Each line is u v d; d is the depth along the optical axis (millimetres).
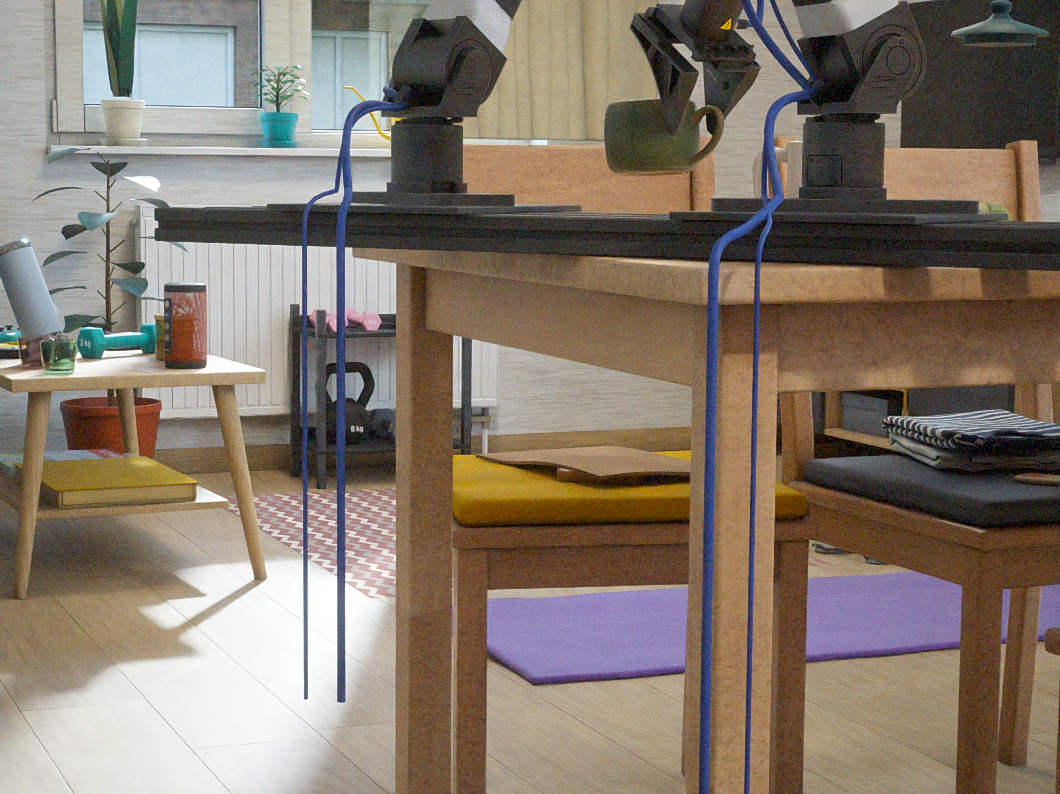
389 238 1731
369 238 1742
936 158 2779
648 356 1649
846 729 3082
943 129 5709
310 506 5052
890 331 1572
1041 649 3613
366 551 4466
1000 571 2332
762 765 1552
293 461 5560
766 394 1520
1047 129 5280
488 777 2823
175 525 4792
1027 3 5340
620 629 3716
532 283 1865
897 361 1577
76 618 3796
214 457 5619
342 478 1702
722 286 1457
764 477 1527
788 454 2676
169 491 4182
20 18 5315
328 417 5431
